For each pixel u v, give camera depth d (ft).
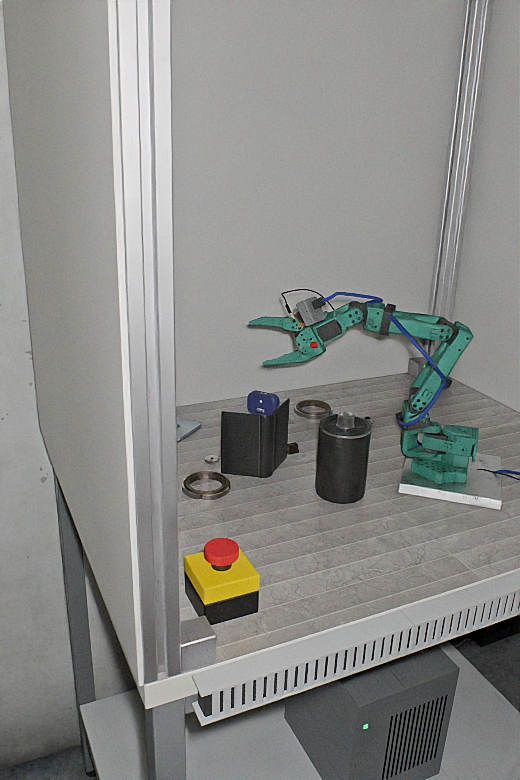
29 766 5.118
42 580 4.668
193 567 2.581
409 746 4.063
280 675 2.377
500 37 4.217
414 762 4.151
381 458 3.846
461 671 5.168
